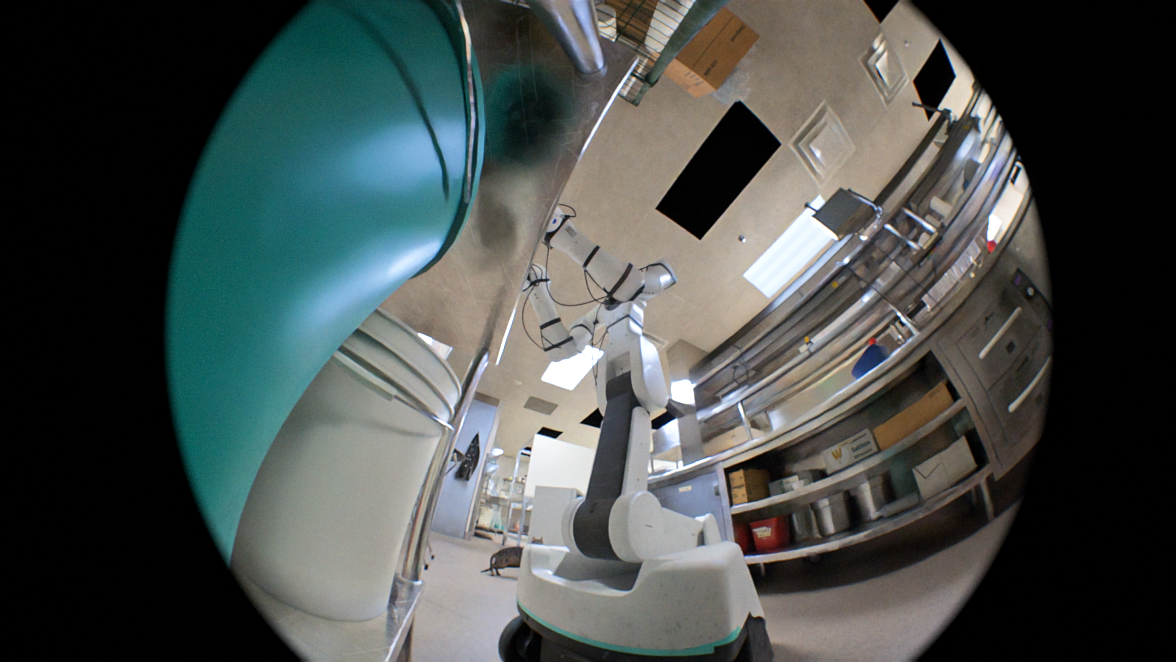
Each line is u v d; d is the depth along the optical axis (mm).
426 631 287
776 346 1944
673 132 1488
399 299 538
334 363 156
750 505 1038
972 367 301
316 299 57
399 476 209
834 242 1940
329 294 65
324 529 98
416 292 523
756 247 2127
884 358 754
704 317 2818
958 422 383
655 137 1527
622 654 188
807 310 1628
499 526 3983
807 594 522
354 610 73
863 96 865
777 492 1136
